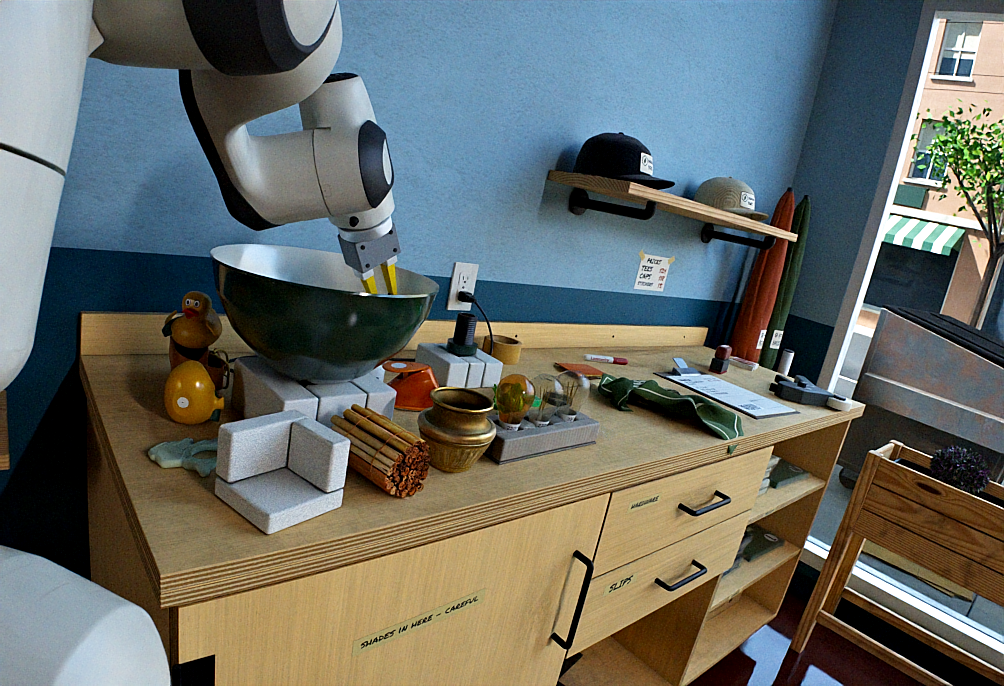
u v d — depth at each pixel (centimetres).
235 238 103.7
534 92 136.8
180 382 74.3
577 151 151.7
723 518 131.0
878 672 193.9
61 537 98.0
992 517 157.2
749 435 125.5
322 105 63.4
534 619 92.2
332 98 63.7
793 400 164.0
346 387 82.3
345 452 64.3
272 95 43.4
